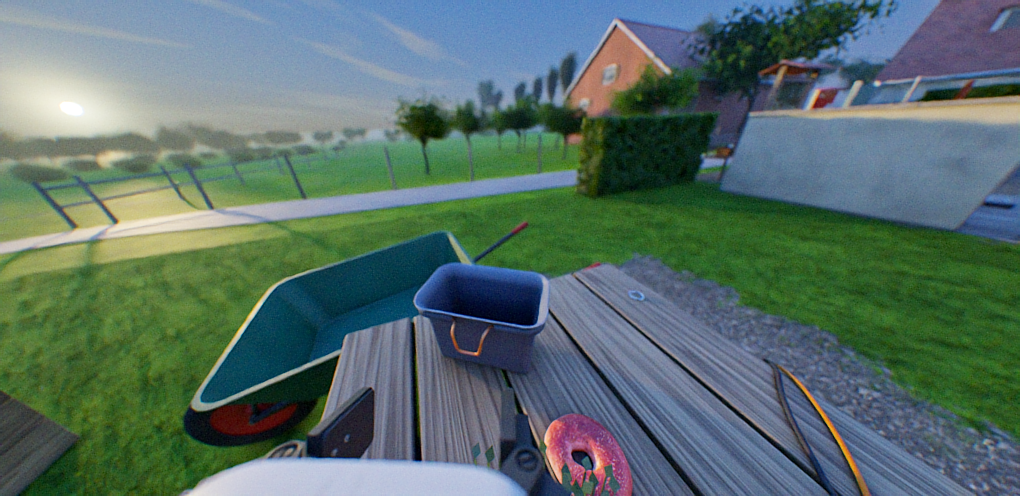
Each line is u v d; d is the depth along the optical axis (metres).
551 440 0.283
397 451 0.294
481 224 2.962
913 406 0.935
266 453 0.891
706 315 1.418
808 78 4.713
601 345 0.423
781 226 2.489
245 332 0.751
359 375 0.391
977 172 2.092
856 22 11.031
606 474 0.151
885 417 0.905
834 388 1.009
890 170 2.471
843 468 0.263
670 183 4.424
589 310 0.505
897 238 2.141
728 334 1.286
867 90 2.731
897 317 1.339
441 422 0.323
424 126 9.156
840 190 2.785
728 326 1.336
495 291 0.428
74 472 0.856
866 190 2.625
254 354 0.731
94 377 1.222
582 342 0.431
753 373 0.365
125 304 1.783
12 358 1.361
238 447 0.912
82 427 1.004
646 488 0.255
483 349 0.373
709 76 14.041
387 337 0.461
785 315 1.390
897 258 1.872
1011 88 6.292
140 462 0.883
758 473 0.262
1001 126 1.977
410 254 1.189
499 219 3.103
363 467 0.067
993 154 2.022
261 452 0.894
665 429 0.303
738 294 1.574
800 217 2.686
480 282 0.432
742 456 0.276
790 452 0.278
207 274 2.138
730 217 2.804
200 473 0.846
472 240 2.545
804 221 2.602
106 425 0.996
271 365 0.754
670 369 0.377
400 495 0.058
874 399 0.964
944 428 0.866
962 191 2.164
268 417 0.896
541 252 2.229
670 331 0.445
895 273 1.701
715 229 2.518
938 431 0.859
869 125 2.536
